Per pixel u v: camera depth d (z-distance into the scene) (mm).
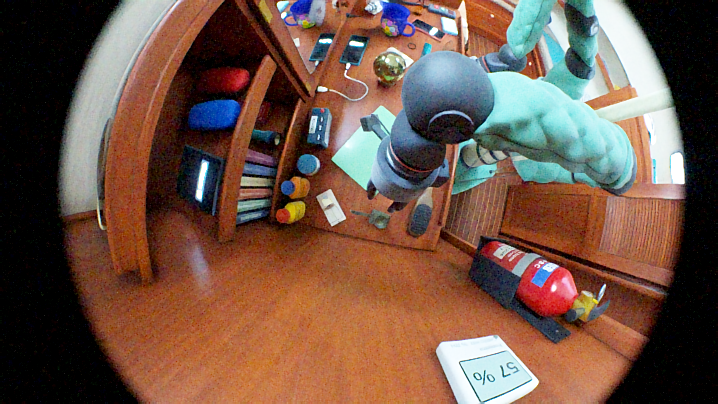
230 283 167
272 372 80
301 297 199
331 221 539
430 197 536
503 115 96
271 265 253
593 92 689
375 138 535
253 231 364
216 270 176
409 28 543
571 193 687
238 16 136
